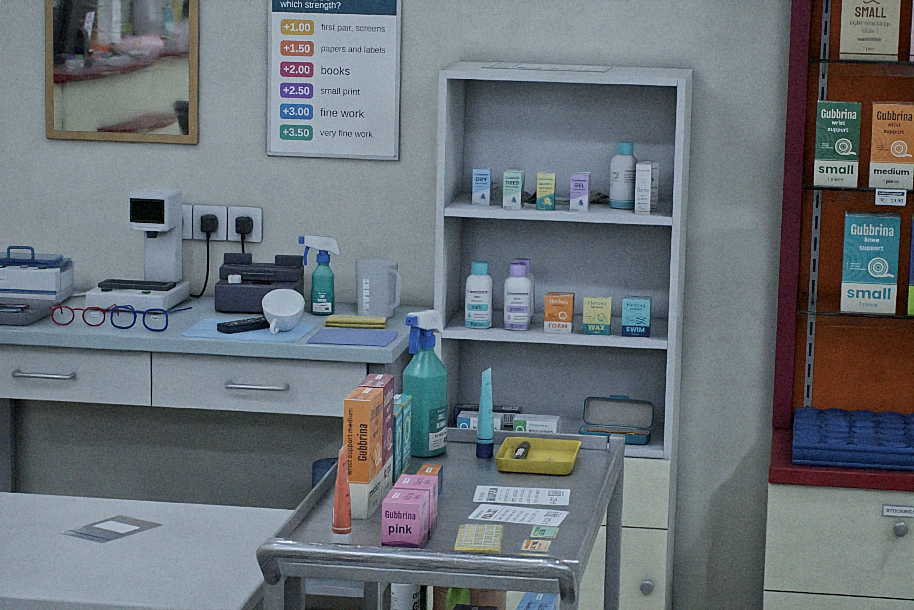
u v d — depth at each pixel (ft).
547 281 18.401
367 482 11.730
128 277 18.942
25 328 17.306
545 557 10.555
